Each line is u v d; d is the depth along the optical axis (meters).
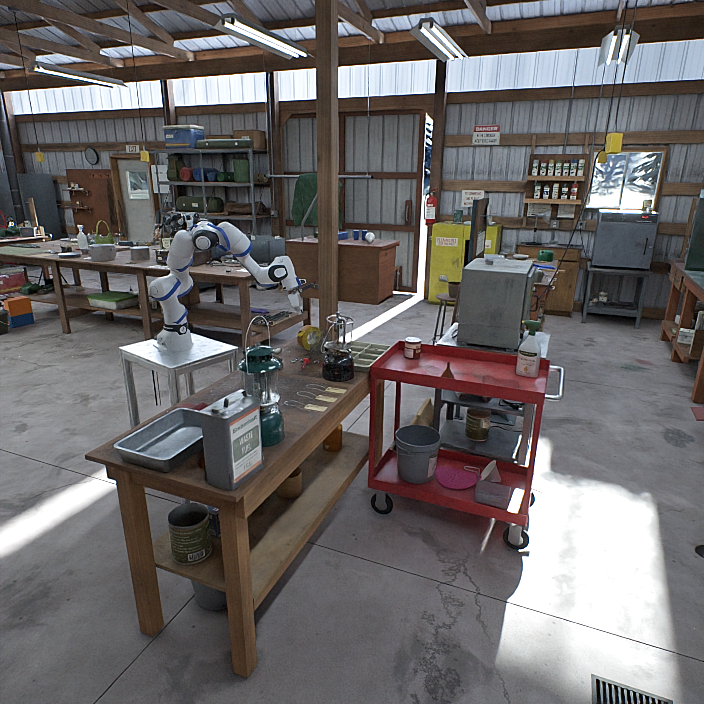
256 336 4.947
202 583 1.878
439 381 2.332
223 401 1.580
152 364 2.530
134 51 8.289
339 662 1.894
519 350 2.472
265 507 2.289
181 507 2.020
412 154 7.336
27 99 9.672
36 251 5.904
